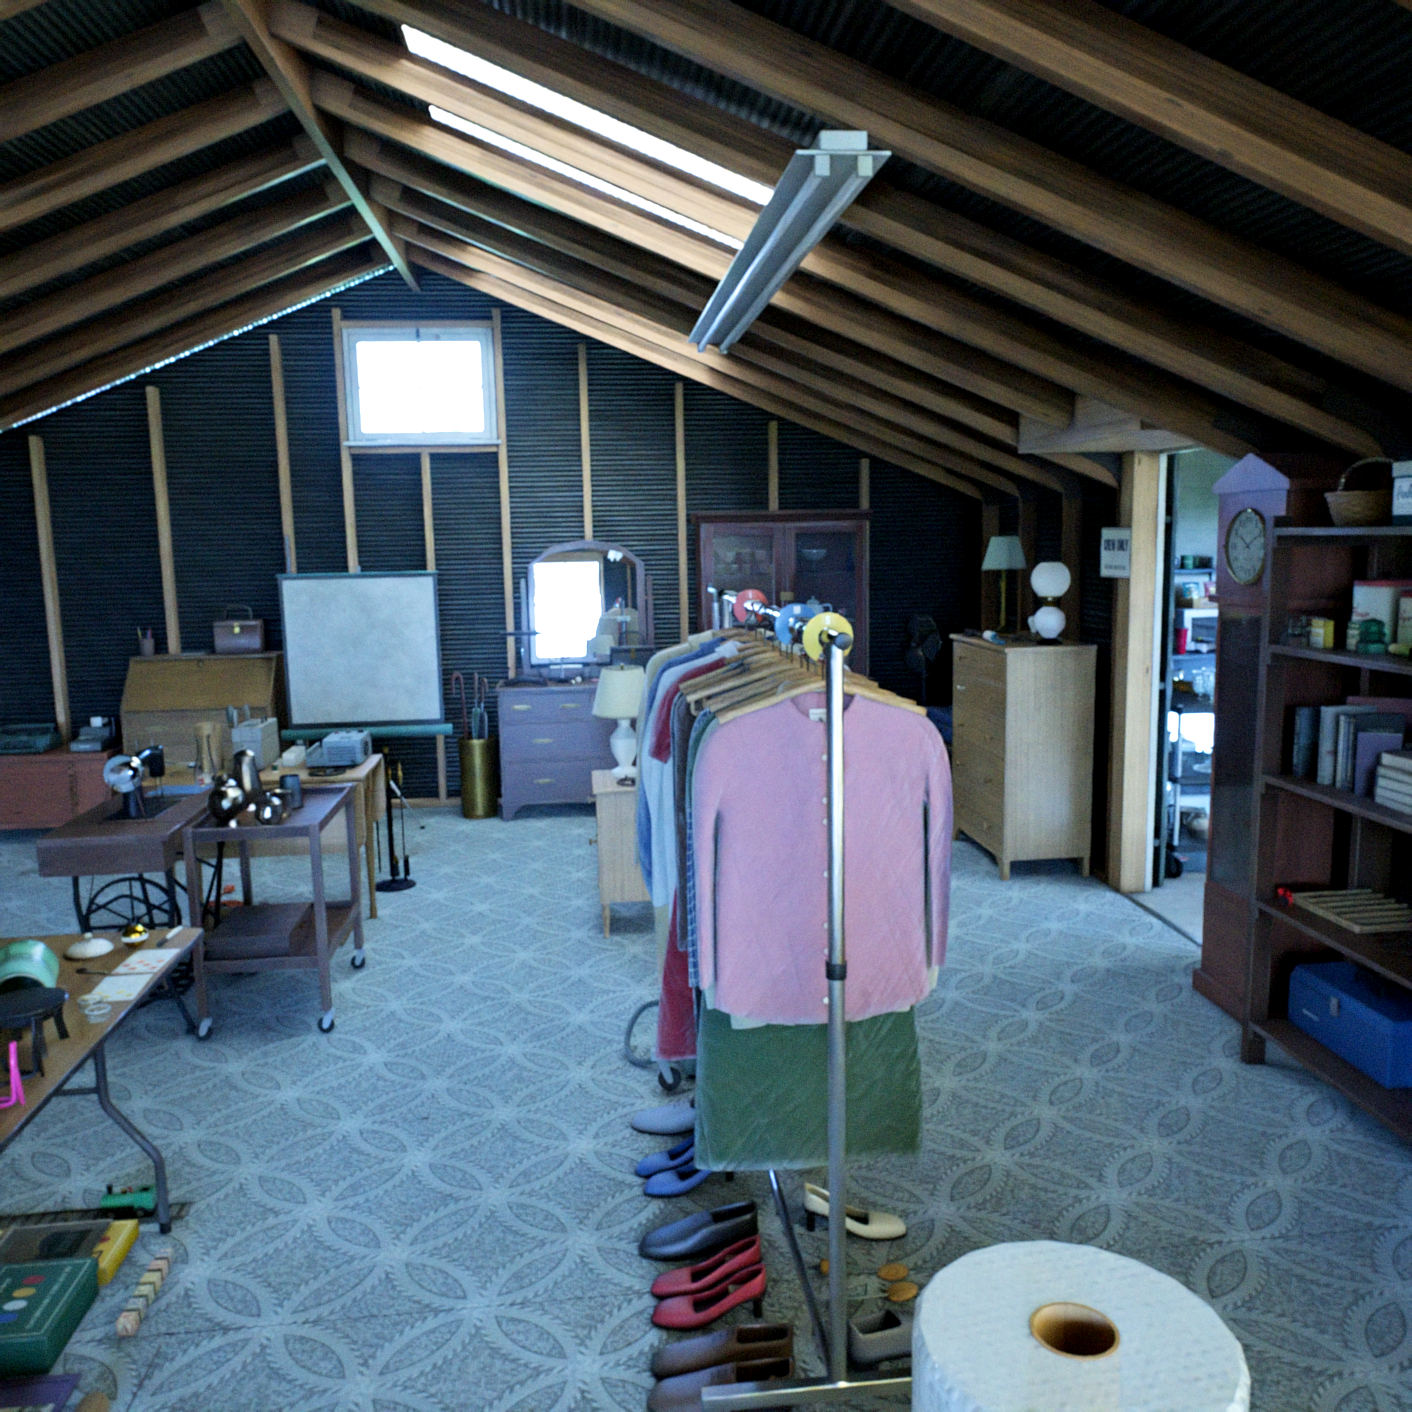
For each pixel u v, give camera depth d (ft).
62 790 22.776
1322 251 9.138
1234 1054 12.699
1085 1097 11.811
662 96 10.676
